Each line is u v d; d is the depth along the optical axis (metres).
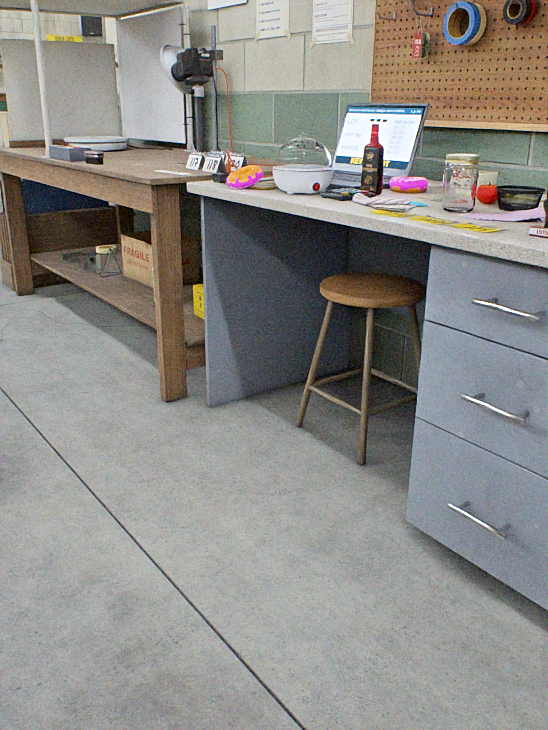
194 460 1.960
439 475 1.458
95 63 3.440
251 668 1.240
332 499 1.773
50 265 3.363
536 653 1.275
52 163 2.656
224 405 2.317
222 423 2.188
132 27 3.320
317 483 1.847
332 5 2.345
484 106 1.920
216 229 2.105
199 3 2.997
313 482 1.852
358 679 1.216
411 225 1.340
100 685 1.198
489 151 1.967
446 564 1.524
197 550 1.566
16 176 3.403
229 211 2.113
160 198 2.092
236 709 1.153
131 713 1.143
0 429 2.133
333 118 2.465
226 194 1.855
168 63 2.826
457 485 1.421
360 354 2.622
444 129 2.079
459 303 1.315
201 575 1.483
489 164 1.980
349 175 2.071
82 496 1.776
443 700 1.173
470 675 1.226
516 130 1.882
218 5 2.870
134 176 2.090
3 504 1.736
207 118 3.143
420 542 1.601
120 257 3.545
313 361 2.073
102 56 3.450
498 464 1.321
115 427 2.154
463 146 2.036
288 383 2.486
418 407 1.466
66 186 2.615
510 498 1.314
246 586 1.451
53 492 1.792
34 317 3.242
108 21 3.748
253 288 2.259
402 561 1.534
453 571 1.502
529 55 1.777
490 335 1.271
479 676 1.223
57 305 3.435
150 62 3.249
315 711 1.151
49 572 1.487
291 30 2.545
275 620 1.355
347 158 2.107
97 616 1.361
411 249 2.214
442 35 1.982
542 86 1.767
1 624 1.336
